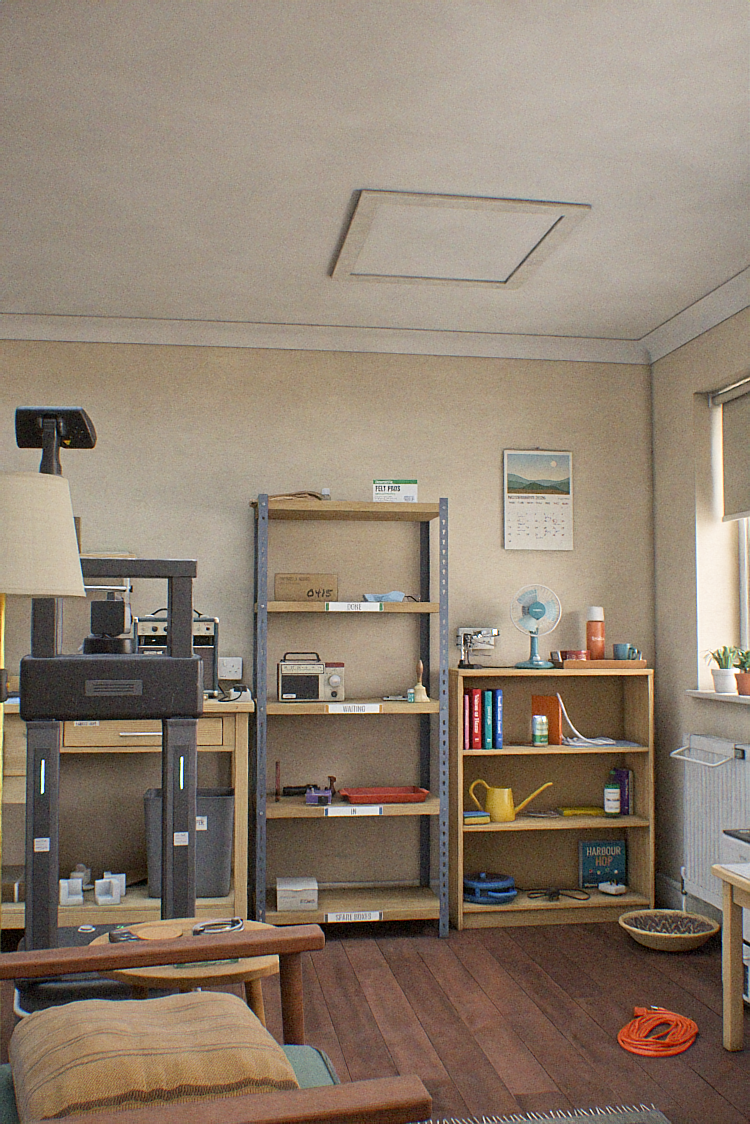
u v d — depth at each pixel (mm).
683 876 4192
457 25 2222
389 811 4074
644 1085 2721
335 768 4450
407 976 3614
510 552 4618
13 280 3875
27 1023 1648
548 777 4559
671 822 4490
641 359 4754
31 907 2713
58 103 2554
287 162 2896
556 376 4697
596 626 4504
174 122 2659
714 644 4286
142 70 2403
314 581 4126
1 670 2213
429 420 4600
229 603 4427
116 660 2821
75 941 3055
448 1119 2536
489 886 4246
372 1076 2789
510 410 4657
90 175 2972
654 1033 3081
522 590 4615
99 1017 1589
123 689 2819
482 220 3295
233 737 3821
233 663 4374
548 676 4586
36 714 2756
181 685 2863
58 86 2471
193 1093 1443
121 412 4409
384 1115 1244
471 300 4126
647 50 2311
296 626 4462
